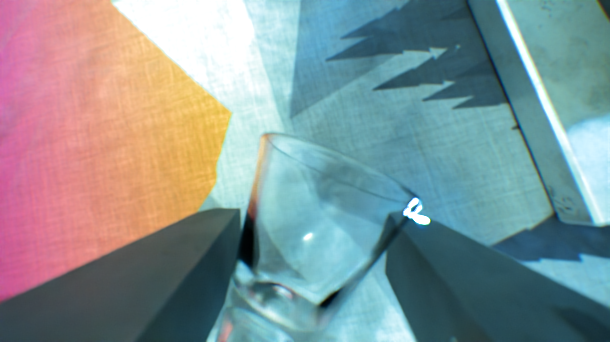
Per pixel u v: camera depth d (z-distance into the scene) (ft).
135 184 0.412
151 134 0.420
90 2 0.466
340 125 0.391
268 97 0.408
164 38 0.441
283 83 0.409
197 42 0.434
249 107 0.409
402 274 0.256
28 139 0.442
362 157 0.381
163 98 0.427
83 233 0.410
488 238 0.350
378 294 0.355
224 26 0.433
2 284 0.413
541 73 0.318
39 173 0.432
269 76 0.413
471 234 0.353
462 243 0.231
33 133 0.443
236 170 0.398
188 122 0.417
